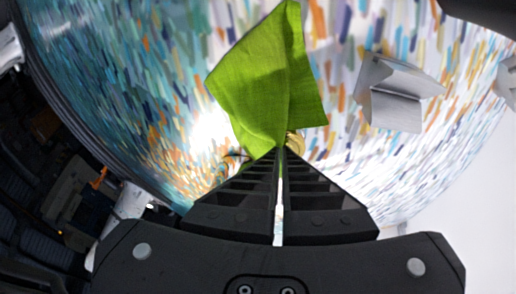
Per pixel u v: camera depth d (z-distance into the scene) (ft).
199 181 1.362
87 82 0.678
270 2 0.362
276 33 0.400
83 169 8.426
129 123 0.928
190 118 0.795
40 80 0.569
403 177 0.840
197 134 0.881
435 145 0.570
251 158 0.958
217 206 0.190
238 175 0.288
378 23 0.317
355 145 0.726
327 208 0.208
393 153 0.704
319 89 0.558
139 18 0.409
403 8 0.242
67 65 0.562
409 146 0.637
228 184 0.261
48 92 0.691
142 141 1.066
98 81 0.667
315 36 0.417
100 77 0.643
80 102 0.849
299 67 0.508
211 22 0.432
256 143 0.556
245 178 0.300
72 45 0.453
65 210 5.369
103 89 0.714
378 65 0.335
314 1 0.333
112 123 0.974
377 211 1.326
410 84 0.286
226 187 0.256
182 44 0.500
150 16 0.408
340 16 0.346
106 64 0.575
